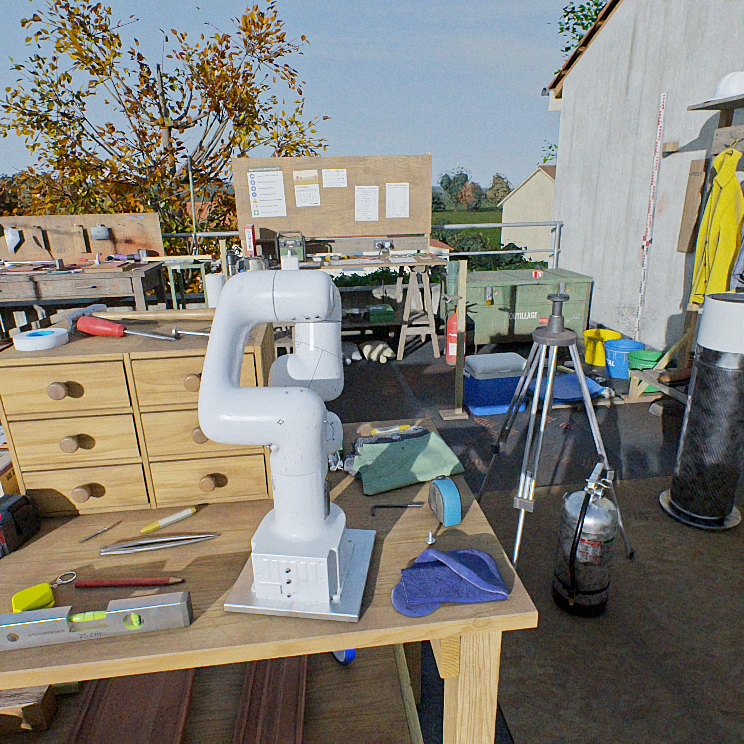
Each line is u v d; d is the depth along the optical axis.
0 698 1.120
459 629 0.702
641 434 3.106
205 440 0.902
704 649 1.649
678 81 3.665
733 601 1.835
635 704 1.479
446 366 4.391
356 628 0.691
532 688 1.534
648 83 3.981
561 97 5.581
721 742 1.372
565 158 5.315
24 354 0.876
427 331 4.506
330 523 0.758
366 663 1.276
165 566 0.815
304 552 0.704
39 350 0.898
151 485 0.951
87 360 0.866
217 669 1.270
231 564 0.816
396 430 1.251
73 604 0.743
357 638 0.686
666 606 1.821
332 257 4.502
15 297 4.052
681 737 1.388
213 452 0.945
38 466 0.914
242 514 0.944
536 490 2.539
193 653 0.662
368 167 4.647
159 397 0.898
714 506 2.207
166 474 0.944
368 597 0.743
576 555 1.717
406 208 4.797
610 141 4.519
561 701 1.493
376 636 0.689
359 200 4.725
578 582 1.740
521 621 0.711
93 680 1.219
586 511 1.679
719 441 2.119
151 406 0.905
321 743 1.093
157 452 0.929
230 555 0.837
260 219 4.676
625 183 4.344
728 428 2.093
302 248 4.462
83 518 0.943
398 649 1.336
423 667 1.621
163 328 1.028
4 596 0.762
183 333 0.950
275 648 0.675
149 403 0.899
